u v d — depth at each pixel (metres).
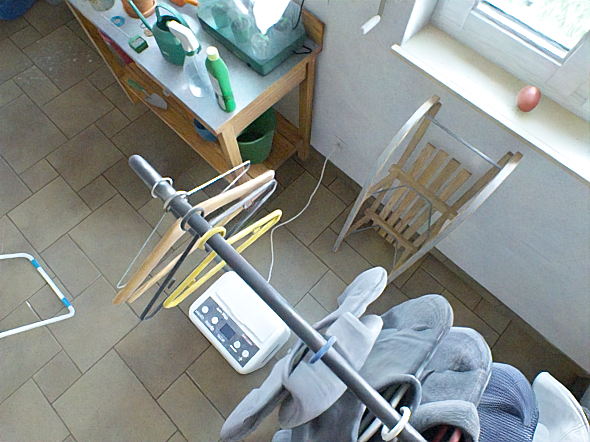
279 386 0.586
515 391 0.680
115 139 2.184
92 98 2.294
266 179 0.807
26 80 2.342
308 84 1.526
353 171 1.938
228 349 1.237
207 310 1.280
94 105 2.275
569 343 1.598
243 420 0.610
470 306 1.835
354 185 2.025
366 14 1.136
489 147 1.151
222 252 0.561
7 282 1.863
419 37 1.142
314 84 1.624
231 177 1.827
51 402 1.663
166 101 1.997
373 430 0.545
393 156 1.570
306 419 0.570
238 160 1.517
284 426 0.597
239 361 1.223
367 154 1.713
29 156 2.136
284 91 1.440
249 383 1.697
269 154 1.878
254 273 0.551
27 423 1.632
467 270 1.795
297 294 1.851
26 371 1.710
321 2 1.241
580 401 1.605
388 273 1.895
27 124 2.218
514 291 1.624
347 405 0.668
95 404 1.661
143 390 1.683
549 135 1.010
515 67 1.066
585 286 1.278
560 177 1.041
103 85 2.333
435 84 1.132
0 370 1.711
